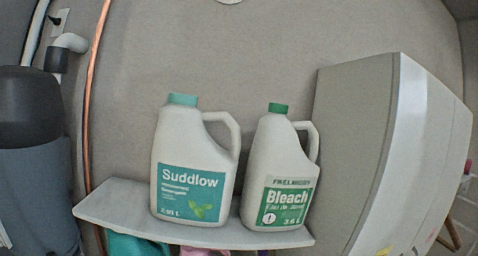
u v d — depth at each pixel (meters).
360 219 0.289
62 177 0.364
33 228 0.223
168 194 0.367
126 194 0.446
